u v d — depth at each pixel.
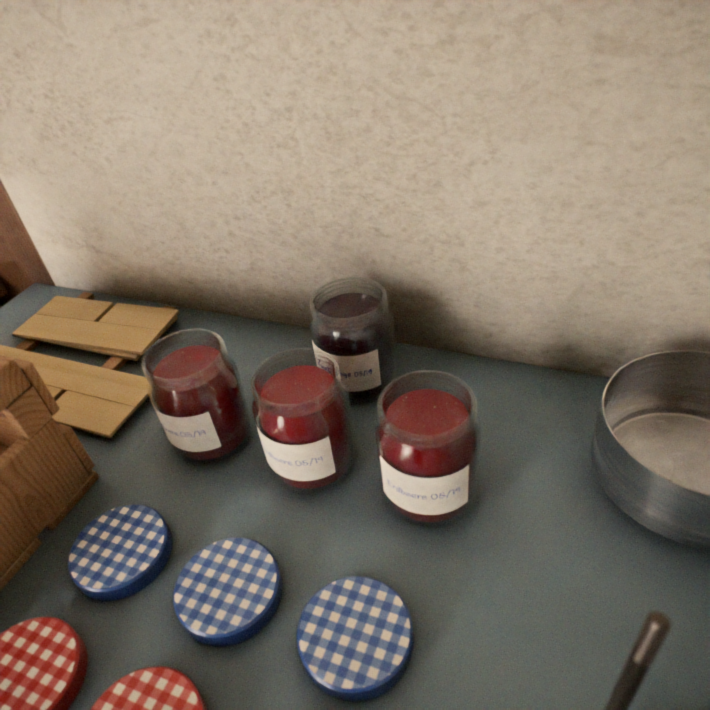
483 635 0.339
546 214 0.419
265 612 0.352
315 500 0.424
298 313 0.580
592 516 0.390
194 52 0.442
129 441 0.491
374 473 0.437
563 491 0.407
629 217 0.398
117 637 0.363
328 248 0.514
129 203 0.571
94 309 0.626
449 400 0.382
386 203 0.463
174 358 0.448
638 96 0.351
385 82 0.402
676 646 0.323
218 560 0.380
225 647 0.351
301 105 0.437
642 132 0.362
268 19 0.405
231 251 0.560
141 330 0.586
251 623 0.347
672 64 0.334
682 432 0.433
